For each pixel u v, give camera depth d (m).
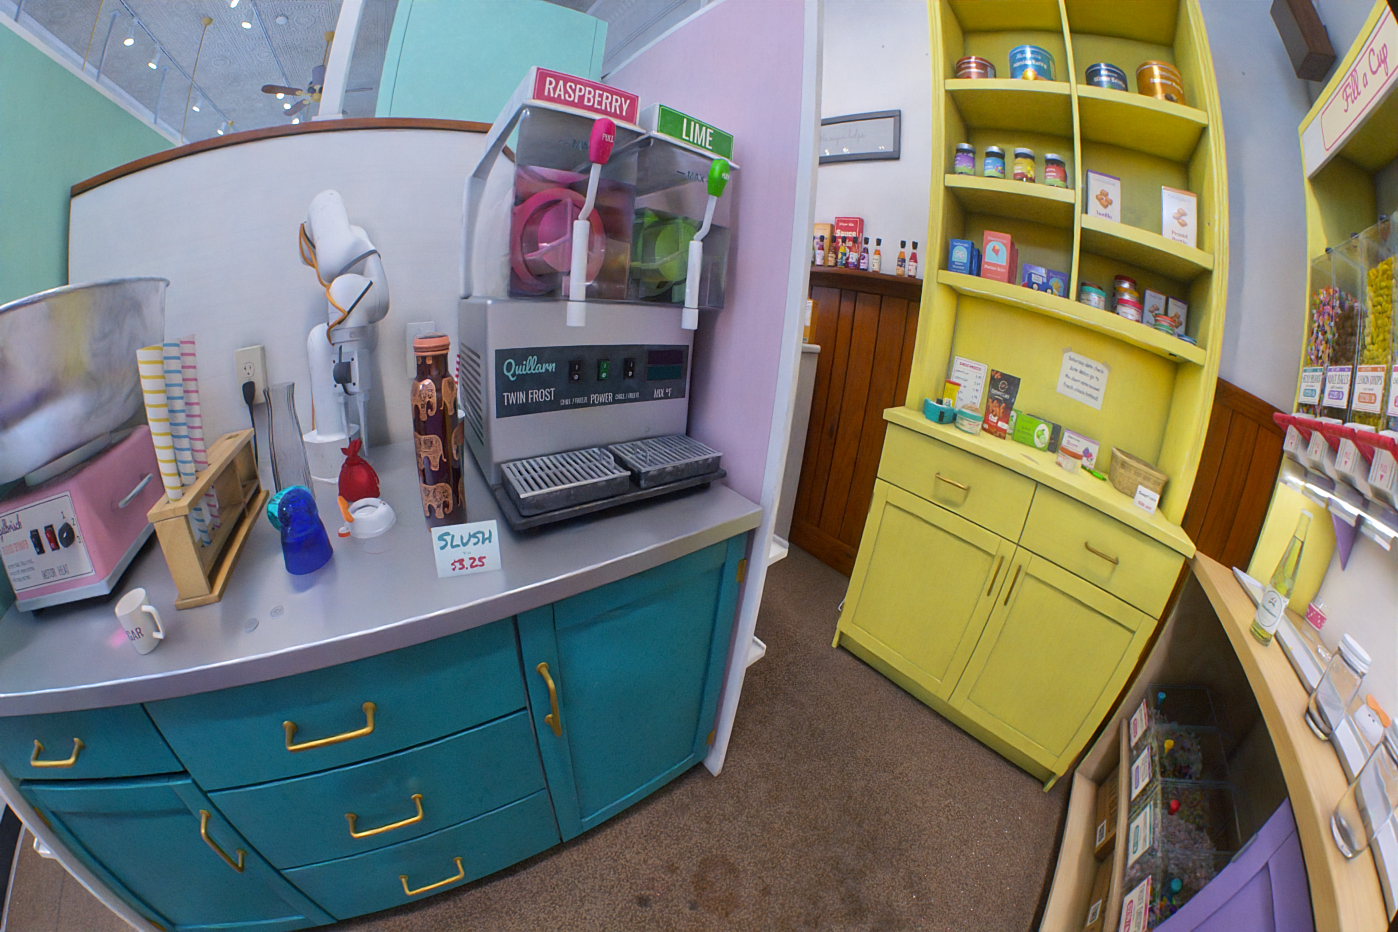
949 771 0.980
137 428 0.275
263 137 0.419
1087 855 0.477
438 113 0.768
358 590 0.407
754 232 0.688
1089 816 0.578
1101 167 0.733
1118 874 0.277
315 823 0.335
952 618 1.123
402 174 0.693
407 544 0.515
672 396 0.838
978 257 1.132
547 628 0.540
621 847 0.814
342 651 0.337
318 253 0.484
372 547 0.490
